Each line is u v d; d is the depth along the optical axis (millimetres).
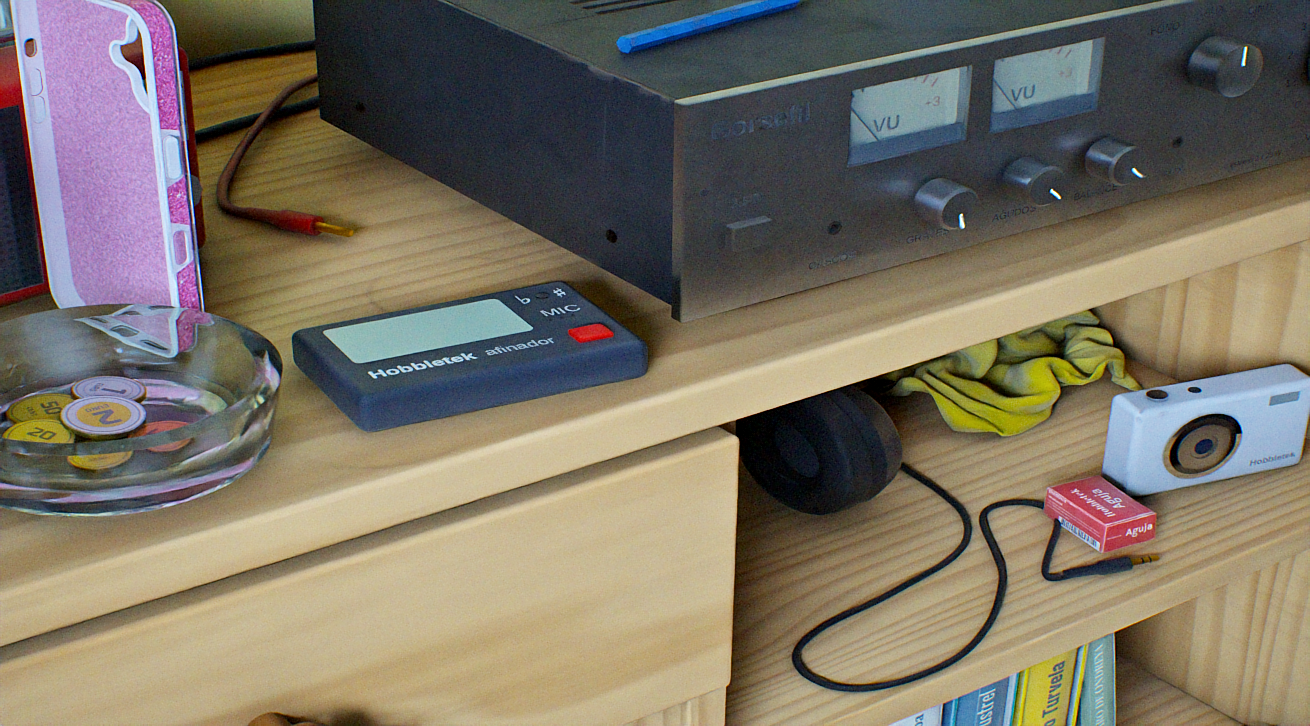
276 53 1103
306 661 741
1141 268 895
